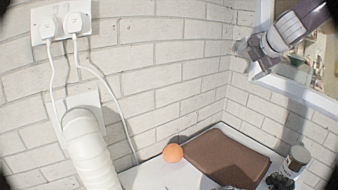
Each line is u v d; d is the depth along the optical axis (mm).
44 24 226
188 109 676
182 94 621
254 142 681
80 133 308
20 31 228
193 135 773
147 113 549
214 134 706
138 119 534
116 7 360
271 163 535
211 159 579
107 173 339
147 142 597
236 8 634
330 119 383
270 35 301
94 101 405
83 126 320
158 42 477
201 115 752
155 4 422
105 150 344
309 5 183
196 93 671
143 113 538
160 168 567
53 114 340
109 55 400
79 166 302
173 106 614
